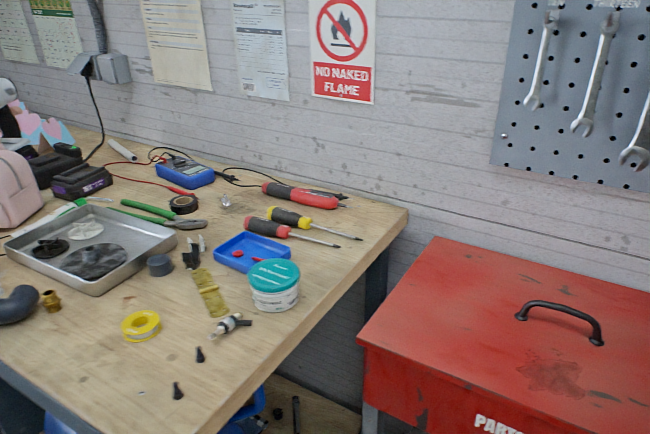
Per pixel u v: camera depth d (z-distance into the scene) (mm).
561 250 898
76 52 1419
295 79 1050
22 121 1426
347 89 990
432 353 708
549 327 751
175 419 571
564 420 603
